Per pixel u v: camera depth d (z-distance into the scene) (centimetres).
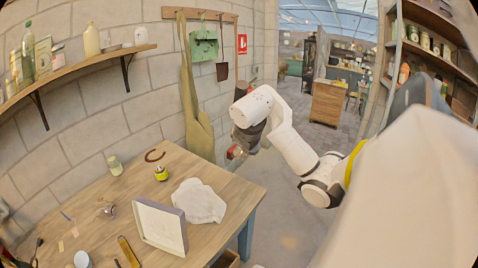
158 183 72.5
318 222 134.9
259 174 197.2
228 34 124.5
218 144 159.4
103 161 73.0
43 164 41.4
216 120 146.7
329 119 286.3
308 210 148.4
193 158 89.2
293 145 37.6
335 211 142.6
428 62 73.4
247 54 154.8
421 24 59.0
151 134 96.7
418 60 81.3
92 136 65.0
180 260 42.5
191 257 43.8
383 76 111.7
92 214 51.6
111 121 72.7
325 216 139.5
